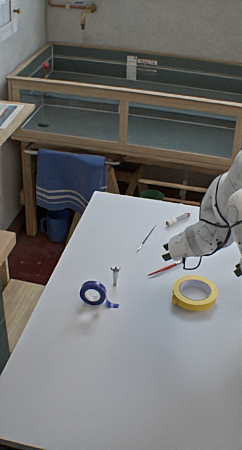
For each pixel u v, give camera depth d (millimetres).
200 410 1188
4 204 2890
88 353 1313
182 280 1503
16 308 2339
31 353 1305
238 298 1485
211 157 2545
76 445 1107
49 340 1342
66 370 1269
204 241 1342
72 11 2936
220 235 1324
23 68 2671
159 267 1580
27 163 2877
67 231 3064
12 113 2305
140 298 1474
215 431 1144
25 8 2694
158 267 1580
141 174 3246
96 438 1123
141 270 1567
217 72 2878
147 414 1177
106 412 1178
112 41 2978
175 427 1151
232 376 1268
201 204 1385
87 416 1167
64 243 3079
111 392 1222
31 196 2982
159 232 1714
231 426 1155
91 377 1255
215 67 2866
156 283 1525
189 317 1423
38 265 2920
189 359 1308
